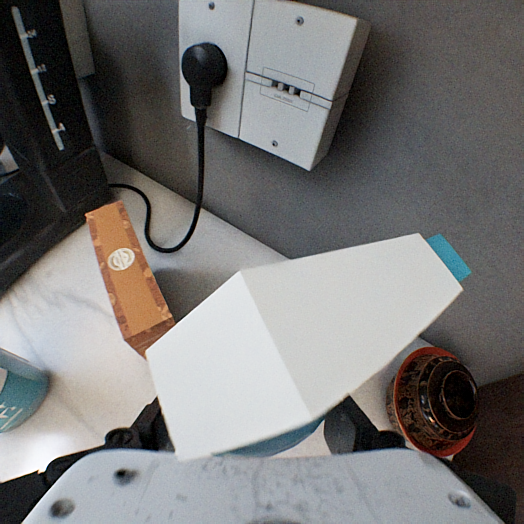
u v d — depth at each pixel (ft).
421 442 0.652
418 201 0.700
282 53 0.496
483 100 0.431
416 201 0.704
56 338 0.814
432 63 0.445
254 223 1.192
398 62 0.485
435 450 0.646
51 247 1.031
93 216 0.661
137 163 1.387
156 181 1.405
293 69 0.512
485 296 0.753
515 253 0.601
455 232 0.688
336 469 0.165
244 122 0.685
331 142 0.732
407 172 0.663
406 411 0.699
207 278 1.085
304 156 0.665
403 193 0.713
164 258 1.106
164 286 1.030
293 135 0.638
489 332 0.832
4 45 0.436
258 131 0.684
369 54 0.506
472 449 0.838
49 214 0.982
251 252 1.199
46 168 0.807
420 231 0.760
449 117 0.504
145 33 0.746
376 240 0.885
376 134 0.641
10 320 0.800
